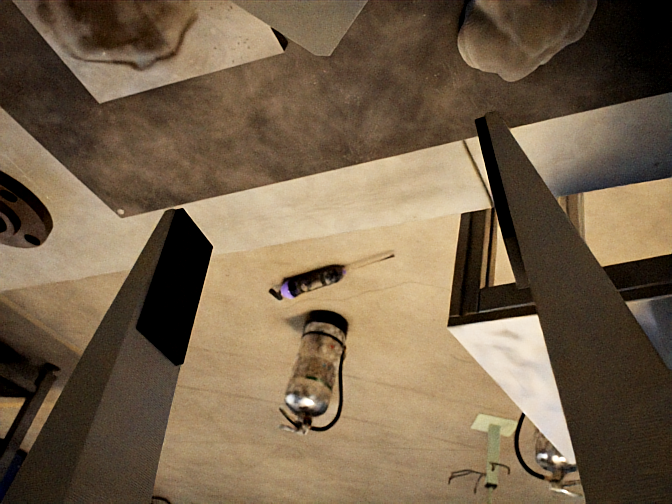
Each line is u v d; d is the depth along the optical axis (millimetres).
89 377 100
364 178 486
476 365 2569
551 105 389
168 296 116
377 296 2310
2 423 5256
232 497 5495
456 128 420
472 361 2549
